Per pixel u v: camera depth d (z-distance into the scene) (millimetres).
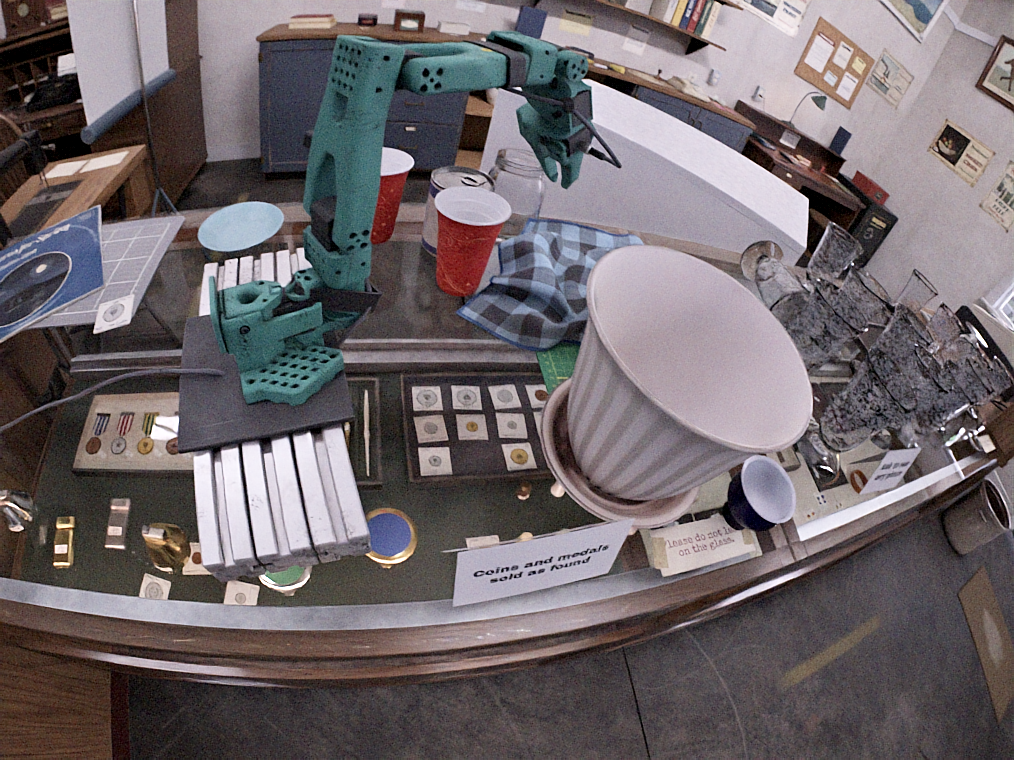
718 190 1004
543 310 533
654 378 430
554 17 2057
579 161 401
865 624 1330
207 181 2161
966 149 2081
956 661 1243
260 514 285
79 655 404
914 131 2534
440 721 963
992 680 1171
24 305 359
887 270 3189
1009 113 1590
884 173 2993
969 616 1414
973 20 1538
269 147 2014
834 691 1140
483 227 438
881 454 463
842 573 1468
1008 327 986
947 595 1484
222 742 773
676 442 266
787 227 986
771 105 2610
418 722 950
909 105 2470
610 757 963
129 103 1003
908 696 1128
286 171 2224
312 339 354
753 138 2645
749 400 352
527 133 378
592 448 337
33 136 581
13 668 395
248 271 423
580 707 1049
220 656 262
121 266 439
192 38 1541
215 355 346
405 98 1994
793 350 319
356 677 531
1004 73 1483
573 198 1273
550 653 611
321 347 357
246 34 1748
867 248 3196
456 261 478
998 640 1333
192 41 1554
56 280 395
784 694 1126
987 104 1749
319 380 344
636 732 1018
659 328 398
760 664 1191
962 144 2104
